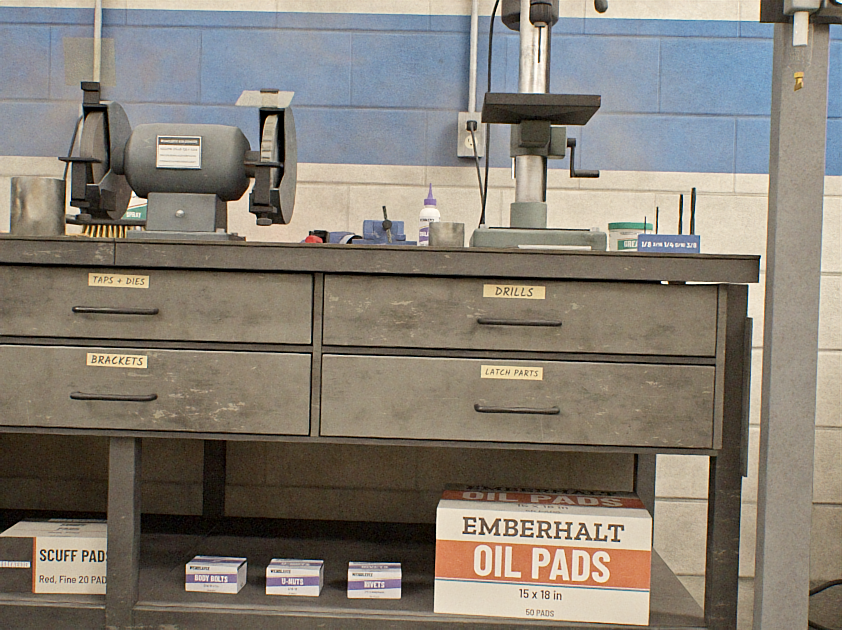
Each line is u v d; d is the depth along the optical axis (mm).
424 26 2695
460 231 1846
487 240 1905
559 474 2710
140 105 2724
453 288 1839
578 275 1805
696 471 2698
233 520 2642
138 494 1933
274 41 2709
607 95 2684
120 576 1907
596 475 2707
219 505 2661
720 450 1866
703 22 2671
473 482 2718
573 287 1832
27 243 1836
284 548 2374
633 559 1892
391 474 2725
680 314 1827
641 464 2623
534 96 1926
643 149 2684
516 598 1917
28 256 1837
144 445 2745
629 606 1895
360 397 1849
